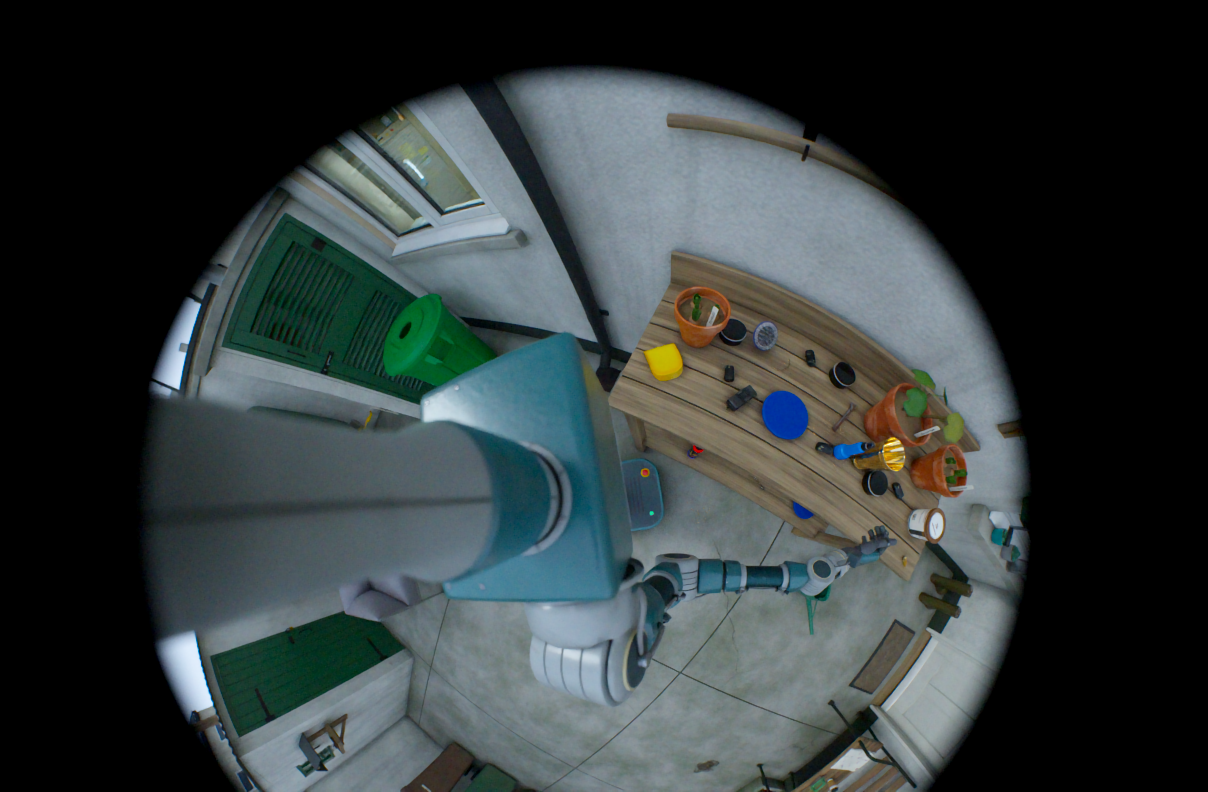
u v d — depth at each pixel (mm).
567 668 189
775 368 567
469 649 2029
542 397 159
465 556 80
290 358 792
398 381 1614
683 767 1497
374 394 1460
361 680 1673
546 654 204
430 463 61
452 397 182
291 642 1423
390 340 1176
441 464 65
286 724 829
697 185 271
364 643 2059
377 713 1937
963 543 527
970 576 579
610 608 183
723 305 495
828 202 148
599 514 154
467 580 186
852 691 1074
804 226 233
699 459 1184
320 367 997
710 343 620
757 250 370
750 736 1334
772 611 1313
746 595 1365
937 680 582
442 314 1102
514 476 100
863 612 1089
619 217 455
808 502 566
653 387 685
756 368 585
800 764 1163
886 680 962
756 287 471
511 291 1102
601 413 206
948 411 276
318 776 1048
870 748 660
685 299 531
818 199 156
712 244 426
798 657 1247
